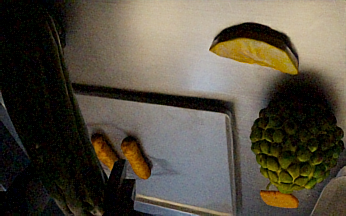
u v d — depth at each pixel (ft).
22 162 4.599
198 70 1.465
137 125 1.882
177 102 1.621
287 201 1.957
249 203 2.154
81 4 1.398
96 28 1.469
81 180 0.647
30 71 0.520
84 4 1.393
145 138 1.952
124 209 0.589
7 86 0.533
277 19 1.180
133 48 1.488
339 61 1.225
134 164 2.040
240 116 1.595
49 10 1.477
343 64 1.229
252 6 1.173
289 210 2.068
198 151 1.885
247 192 2.066
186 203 2.395
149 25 1.369
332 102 1.369
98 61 1.619
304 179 1.230
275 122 1.281
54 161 0.603
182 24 1.317
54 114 0.574
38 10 0.520
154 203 2.474
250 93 1.470
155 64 1.518
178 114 1.703
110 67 1.624
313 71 1.290
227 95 1.521
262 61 1.261
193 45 1.375
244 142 1.726
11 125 2.376
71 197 0.656
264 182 1.932
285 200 1.956
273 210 2.126
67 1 1.409
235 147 1.778
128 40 1.463
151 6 1.300
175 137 1.855
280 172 1.249
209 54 1.383
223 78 1.455
